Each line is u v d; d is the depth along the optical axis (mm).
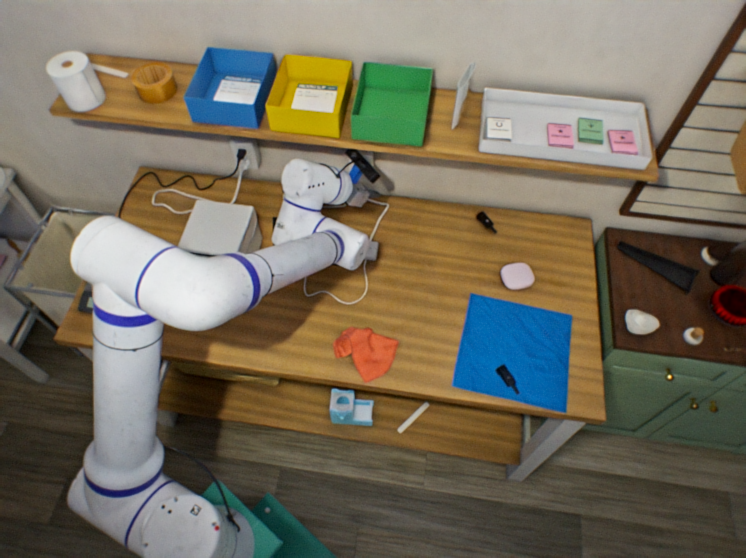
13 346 2286
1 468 2303
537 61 1385
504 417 2138
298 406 2166
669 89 1394
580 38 1316
